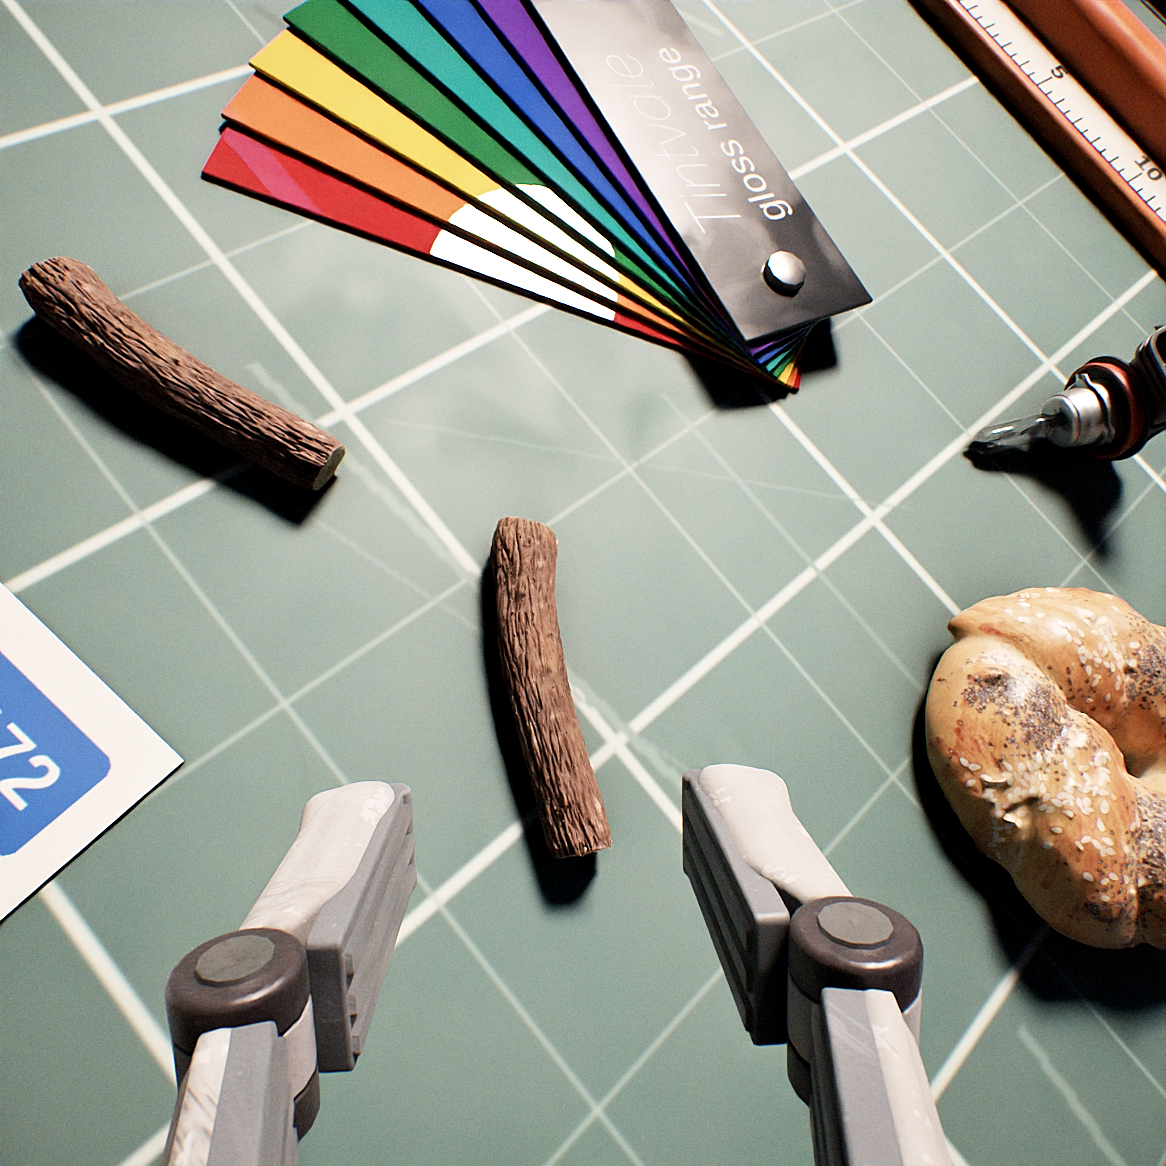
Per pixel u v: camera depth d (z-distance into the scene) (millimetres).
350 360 205
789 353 236
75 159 204
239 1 236
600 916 175
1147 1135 191
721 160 244
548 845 171
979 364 268
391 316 213
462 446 205
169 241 203
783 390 241
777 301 230
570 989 168
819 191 276
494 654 189
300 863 95
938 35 329
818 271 239
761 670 206
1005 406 264
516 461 208
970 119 314
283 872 94
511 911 170
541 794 172
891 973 74
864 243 273
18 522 171
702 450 225
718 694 201
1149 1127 192
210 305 200
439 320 216
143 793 159
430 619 187
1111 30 313
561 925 172
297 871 93
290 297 207
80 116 208
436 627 187
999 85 323
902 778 206
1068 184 317
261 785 166
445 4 242
